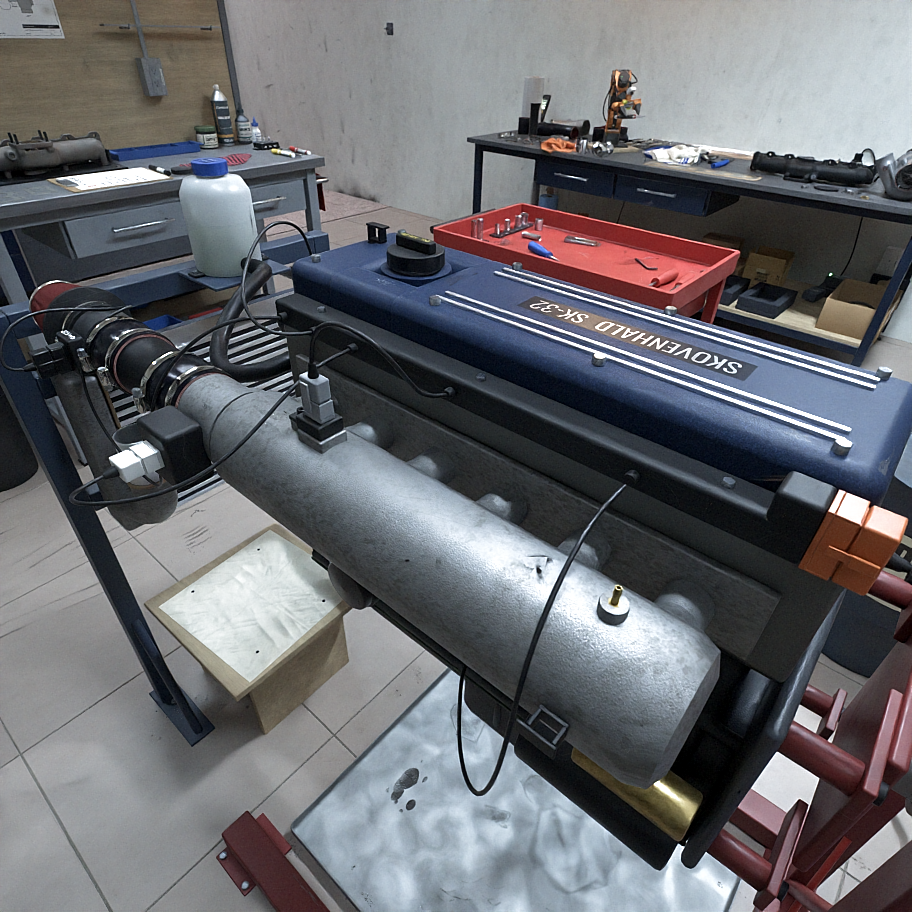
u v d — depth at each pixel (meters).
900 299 3.037
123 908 1.095
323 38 4.962
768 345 0.503
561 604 0.387
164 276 1.005
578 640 0.371
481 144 3.549
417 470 0.513
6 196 1.723
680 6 3.235
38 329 0.893
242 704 1.426
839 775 0.431
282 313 0.646
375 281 0.613
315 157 2.342
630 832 0.541
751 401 0.433
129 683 1.463
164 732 1.366
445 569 0.424
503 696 0.730
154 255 3.896
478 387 0.507
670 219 3.771
